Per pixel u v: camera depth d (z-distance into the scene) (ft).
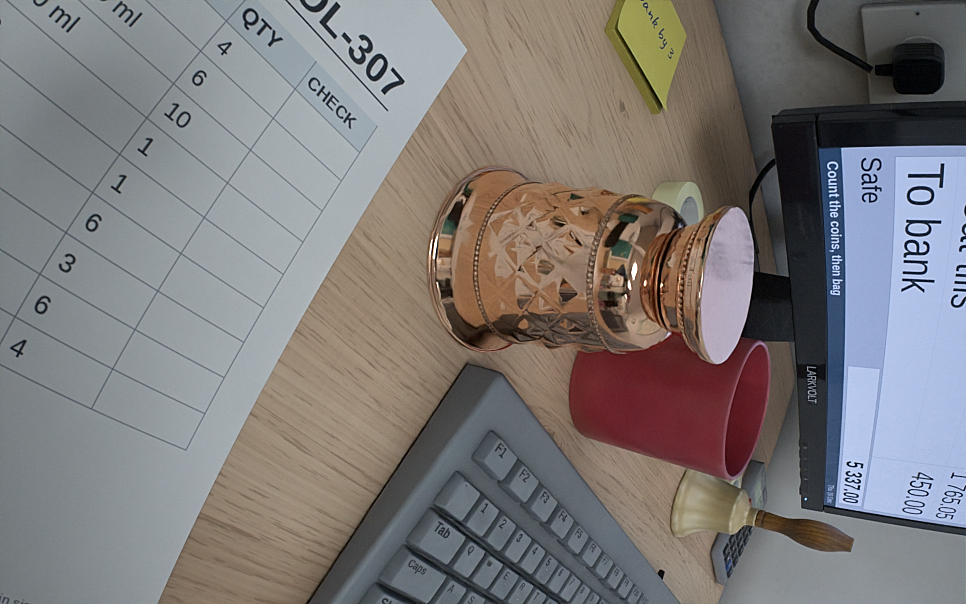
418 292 0.768
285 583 0.656
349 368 0.697
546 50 0.901
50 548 0.436
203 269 0.536
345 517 0.720
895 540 2.162
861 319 1.263
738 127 1.646
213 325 0.553
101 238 0.454
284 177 0.591
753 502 2.261
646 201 0.683
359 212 0.675
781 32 1.408
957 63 1.170
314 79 0.598
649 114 1.198
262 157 0.567
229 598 0.596
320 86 0.605
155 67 0.464
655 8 1.123
